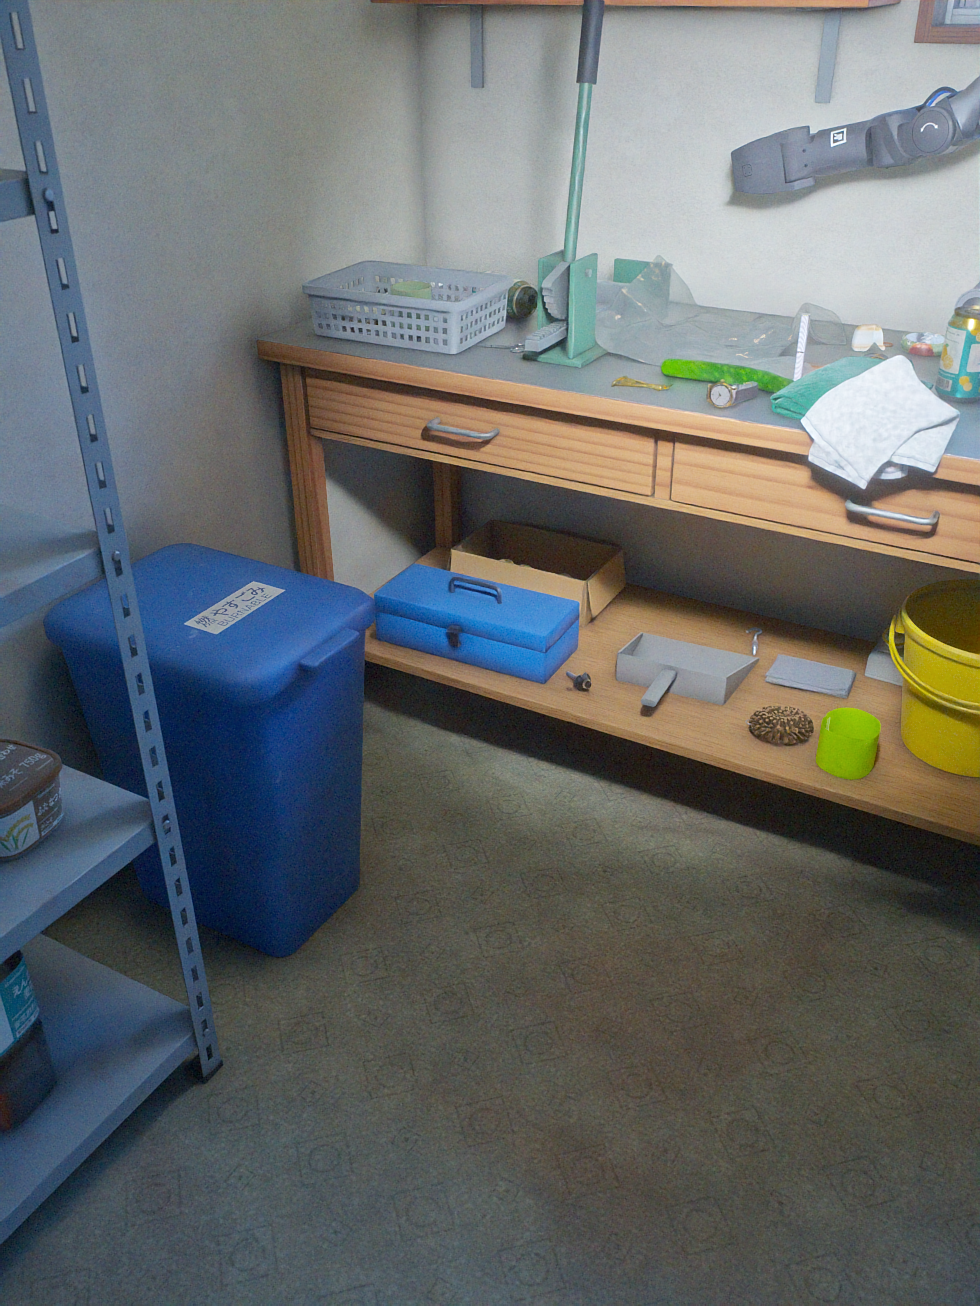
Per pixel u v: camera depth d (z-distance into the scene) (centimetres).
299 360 195.2
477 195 227.2
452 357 187.5
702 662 218.1
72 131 159.0
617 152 209.8
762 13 188.2
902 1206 147.6
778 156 179.4
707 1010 175.3
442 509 257.6
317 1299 138.0
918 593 193.1
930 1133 156.7
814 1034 171.2
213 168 182.8
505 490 254.9
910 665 186.5
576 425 178.4
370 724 241.7
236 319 195.6
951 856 204.7
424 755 232.1
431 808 217.6
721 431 163.2
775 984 179.6
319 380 199.4
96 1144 147.7
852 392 154.5
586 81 170.2
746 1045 169.6
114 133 165.0
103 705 173.3
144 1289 139.2
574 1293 138.4
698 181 205.0
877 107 185.9
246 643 160.1
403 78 218.2
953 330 162.4
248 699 154.1
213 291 189.4
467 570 236.9
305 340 196.7
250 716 157.5
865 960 183.7
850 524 163.6
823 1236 144.2
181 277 182.7
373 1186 150.7
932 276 193.0
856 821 213.2
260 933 183.6
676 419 165.8
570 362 182.6
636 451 175.2
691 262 212.0
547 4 185.8
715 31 192.8
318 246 209.1
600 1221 146.2
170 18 168.5
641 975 181.4
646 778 224.9
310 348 193.1
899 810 180.3
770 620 232.0
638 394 170.8
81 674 172.1
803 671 213.1
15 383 161.1
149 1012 162.8
